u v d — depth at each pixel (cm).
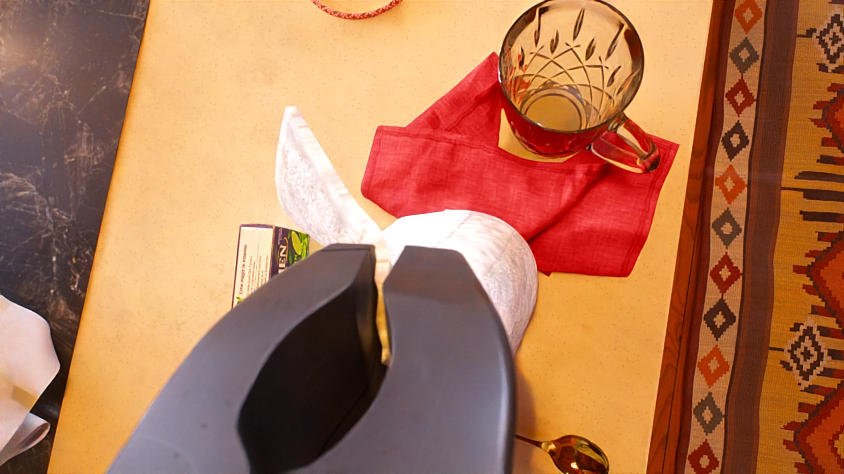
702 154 128.1
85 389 45.7
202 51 47.3
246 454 9.1
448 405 9.4
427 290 12.7
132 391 45.2
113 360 45.6
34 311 46.8
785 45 127.5
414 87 44.6
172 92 47.3
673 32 42.4
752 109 127.1
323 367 12.9
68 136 48.0
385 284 12.9
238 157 45.9
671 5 42.6
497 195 41.1
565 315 41.4
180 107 47.0
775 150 125.7
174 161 46.6
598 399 40.5
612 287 41.2
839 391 119.4
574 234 40.1
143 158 47.0
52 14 49.3
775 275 123.2
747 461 120.4
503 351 10.6
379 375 16.8
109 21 48.5
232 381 10.0
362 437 9.0
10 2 50.0
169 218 46.2
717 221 125.8
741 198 125.7
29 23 49.5
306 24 46.3
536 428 40.9
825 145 124.4
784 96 126.5
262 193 45.4
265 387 10.6
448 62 44.4
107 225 46.9
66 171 47.7
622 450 40.0
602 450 40.2
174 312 45.4
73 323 46.3
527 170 41.4
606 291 41.2
